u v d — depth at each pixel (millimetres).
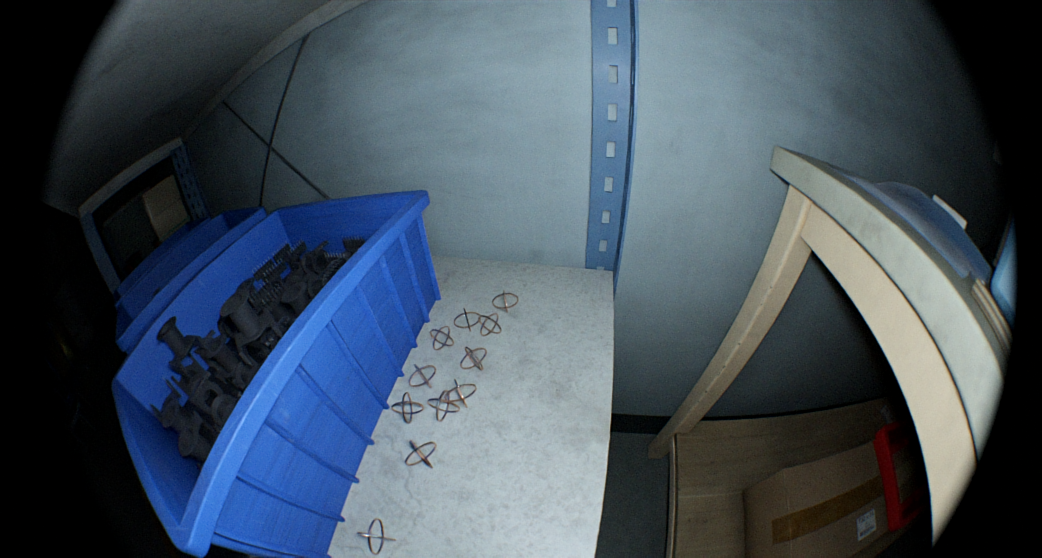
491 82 278
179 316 155
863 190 124
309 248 332
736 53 190
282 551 70
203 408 123
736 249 325
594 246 351
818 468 239
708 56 204
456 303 331
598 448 189
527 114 294
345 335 174
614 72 244
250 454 81
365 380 191
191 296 174
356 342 187
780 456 380
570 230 371
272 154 392
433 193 382
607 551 436
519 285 352
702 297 383
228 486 56
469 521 147
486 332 293
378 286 215
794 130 212
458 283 361
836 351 369
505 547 132
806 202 193
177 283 194
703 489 382
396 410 220
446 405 226
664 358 478
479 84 281
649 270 379
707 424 493
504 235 399
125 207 475
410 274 267
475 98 292
